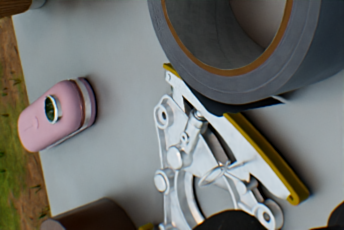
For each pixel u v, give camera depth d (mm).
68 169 458
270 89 201
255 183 268
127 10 361
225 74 221
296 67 190
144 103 353
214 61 235
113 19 377
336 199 233
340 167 230
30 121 453
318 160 239
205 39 252
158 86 338
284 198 244
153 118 345
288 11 191
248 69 210
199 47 245
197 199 314
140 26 349
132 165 371
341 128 228
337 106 229
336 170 232
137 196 369
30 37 506
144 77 350
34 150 464
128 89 368
